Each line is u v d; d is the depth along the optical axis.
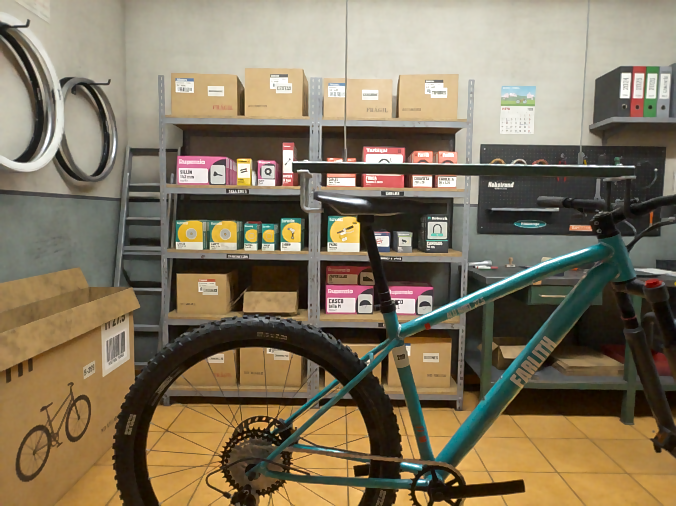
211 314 2.897
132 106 3.181
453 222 3.235
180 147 3.139
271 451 1.048
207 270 3.055
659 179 3.187
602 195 3.197
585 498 1.989
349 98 2.762
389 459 1.035
